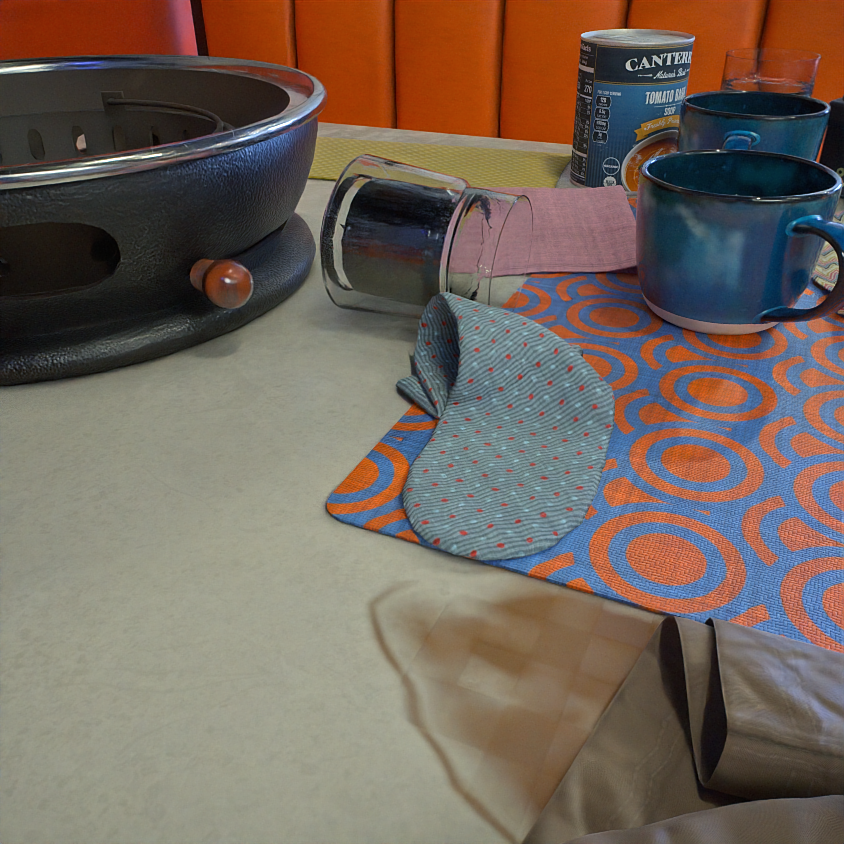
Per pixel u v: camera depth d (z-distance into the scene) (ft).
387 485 1.078
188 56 2.009
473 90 4.295
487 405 1.198
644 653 0.818
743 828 0.576
